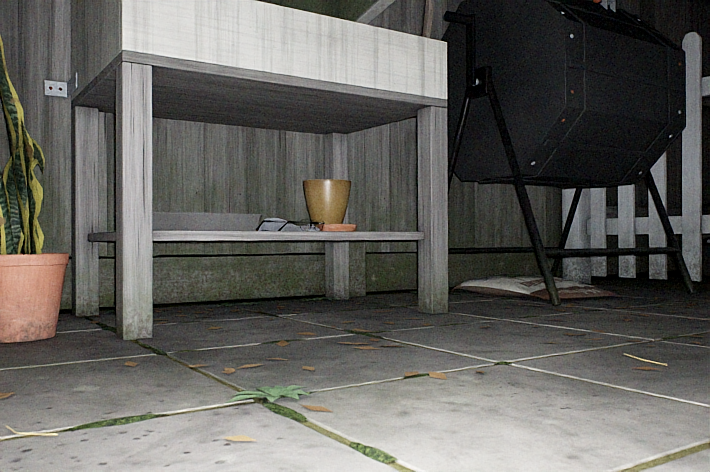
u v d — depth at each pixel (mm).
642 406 754
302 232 1547
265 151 2129
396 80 1667
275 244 2143
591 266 2831
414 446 611
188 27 1366
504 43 2022
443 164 1753
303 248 2205
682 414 719
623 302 2015
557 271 2913
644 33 2136
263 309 1858
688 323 1501
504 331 1382
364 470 550
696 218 2443
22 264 1241
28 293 1257
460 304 1978
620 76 1963
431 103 1731
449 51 2236
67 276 1791
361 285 2285
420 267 1768
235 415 727
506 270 2735
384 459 575
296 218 2193
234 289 2061
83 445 620
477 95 2053
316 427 684
